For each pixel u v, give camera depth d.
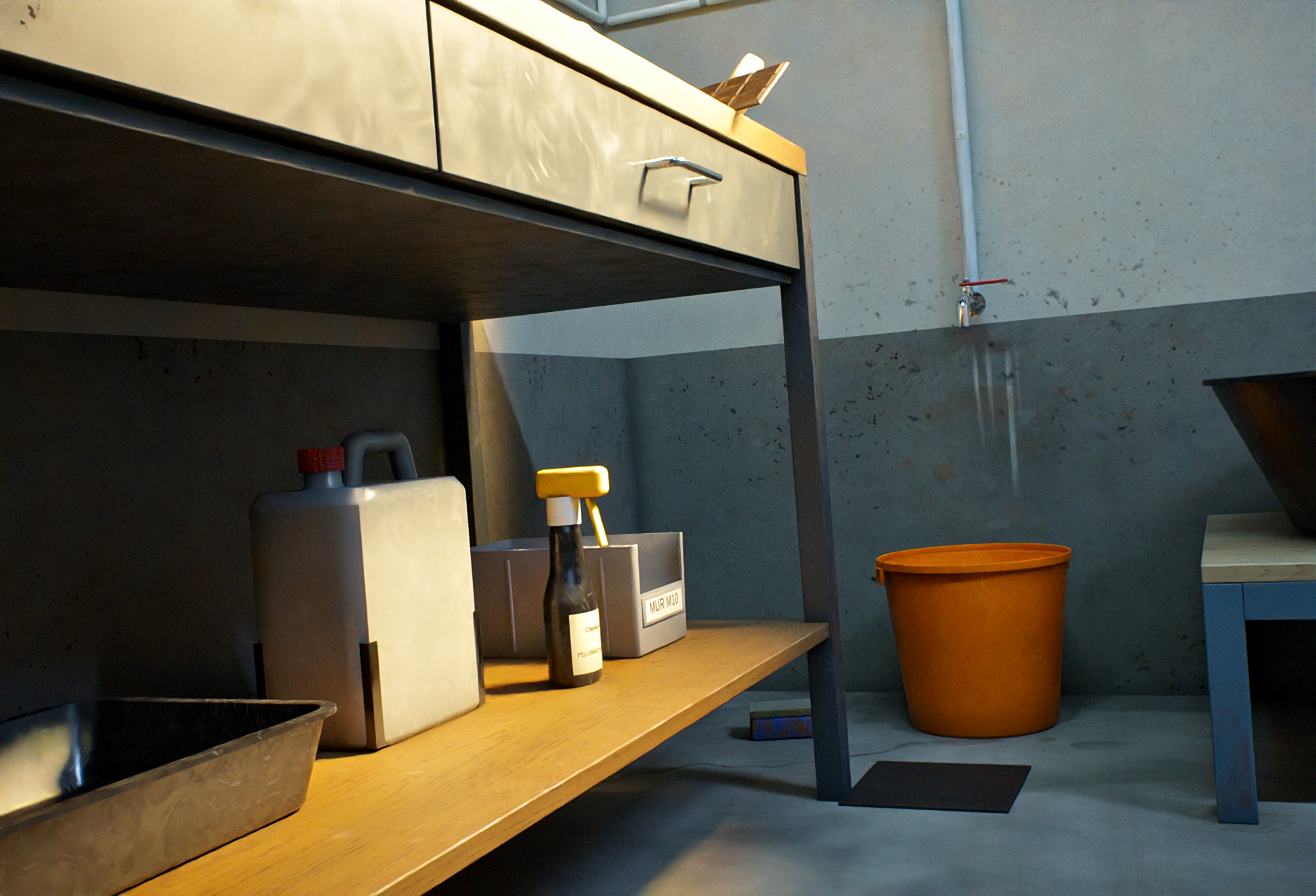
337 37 0.781
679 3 2.328
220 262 1.102
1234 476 2.024
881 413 2.234
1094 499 2.105
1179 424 2.051
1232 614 1.435
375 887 0.769
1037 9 2.108
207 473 1.407
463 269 1.261
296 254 1.089
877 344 2.232
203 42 0.676
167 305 1.369
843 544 2.269
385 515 1.137
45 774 1.010
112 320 1.300
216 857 0.850
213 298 1.342
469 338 1.836
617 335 2.384
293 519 1.130
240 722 0.995
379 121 0.816
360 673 1.112
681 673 1.364
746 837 1.522
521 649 1.528
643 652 1.479
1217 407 2.029
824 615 1.630
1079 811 1.527
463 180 0.909
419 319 1.727
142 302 1.337
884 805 1.595
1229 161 2.008
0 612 1.161
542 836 1.583
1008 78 2.130
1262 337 2.001
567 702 1.260
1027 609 1.869
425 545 1.190
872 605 2.253
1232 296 2.014
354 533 1.112
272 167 0.754
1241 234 2.006
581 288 1.501
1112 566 2.099
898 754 1.839
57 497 1.225
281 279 1.236
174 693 1.344
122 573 1.291
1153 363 2.062
